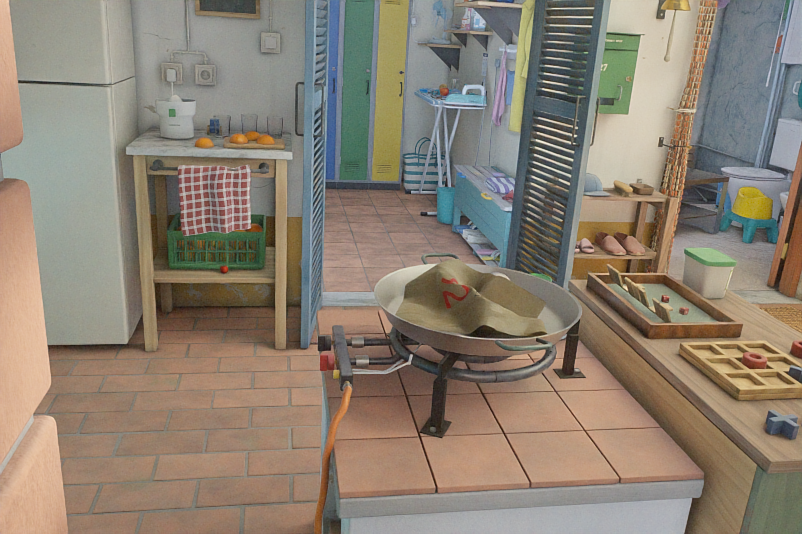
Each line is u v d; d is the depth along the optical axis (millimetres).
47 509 193
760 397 1268
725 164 6550
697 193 6817
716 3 3273
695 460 1280
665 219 3372
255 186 3289
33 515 182
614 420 1378
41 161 2617
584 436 1315
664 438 1325
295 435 2412
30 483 180
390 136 6007
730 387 1281
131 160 2965
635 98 3453
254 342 3096
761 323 1630
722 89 6599
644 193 3404
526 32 3966
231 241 3055
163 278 2870
